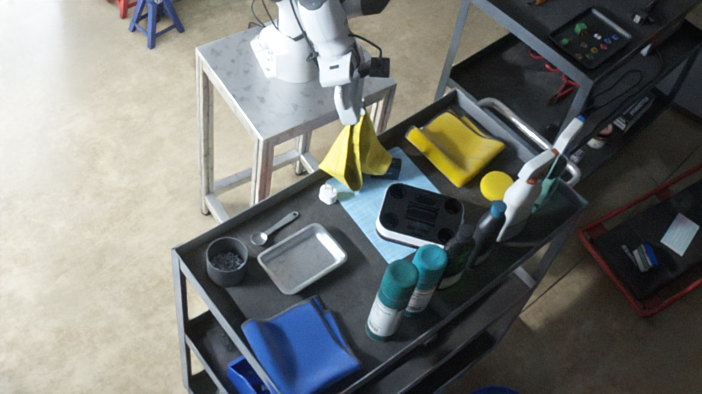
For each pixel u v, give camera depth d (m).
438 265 1.349
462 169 1.721
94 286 2.468
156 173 2.847
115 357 2.268
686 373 2.121
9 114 3.066
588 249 2.430
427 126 1.858
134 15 3.407
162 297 2.441
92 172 2.846
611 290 2.398
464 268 1.554
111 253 2.571
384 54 3.348
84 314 2.384
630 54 2.035
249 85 2.069
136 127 3.023
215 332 1.835
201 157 2.479
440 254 1.368
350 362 1.361
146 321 2.370
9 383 2.182
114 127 3.022
